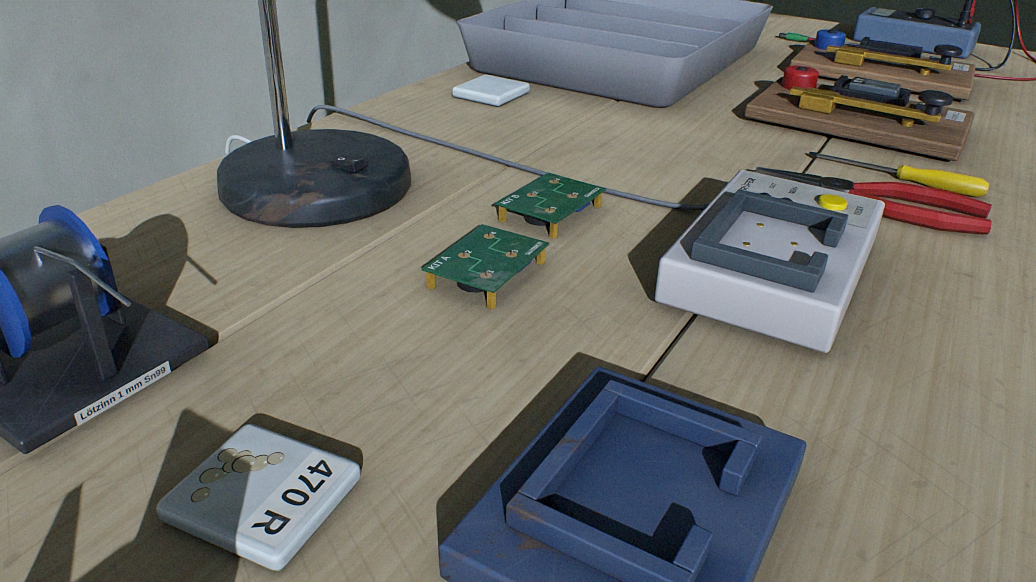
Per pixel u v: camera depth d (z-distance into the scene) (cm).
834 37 92.7
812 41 97.3
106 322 41.4
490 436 36.4
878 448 36.2
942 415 38.3
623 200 59.2
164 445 35.2
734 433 31.9
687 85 79.5
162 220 54.5
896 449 36.2
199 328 43.3
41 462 34.1
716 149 68.9
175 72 75.5
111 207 56.1
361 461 34.7
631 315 45.5
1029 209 59.8
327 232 53.5
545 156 66.4
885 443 36.5
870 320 45.6
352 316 44.7
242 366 40.4
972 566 30.4
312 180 55.0
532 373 40.5
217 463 32.8
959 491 33.9
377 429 36.6
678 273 44.2
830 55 91.5
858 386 40.2
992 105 82.7
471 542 28.2
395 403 38.2
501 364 41.1
